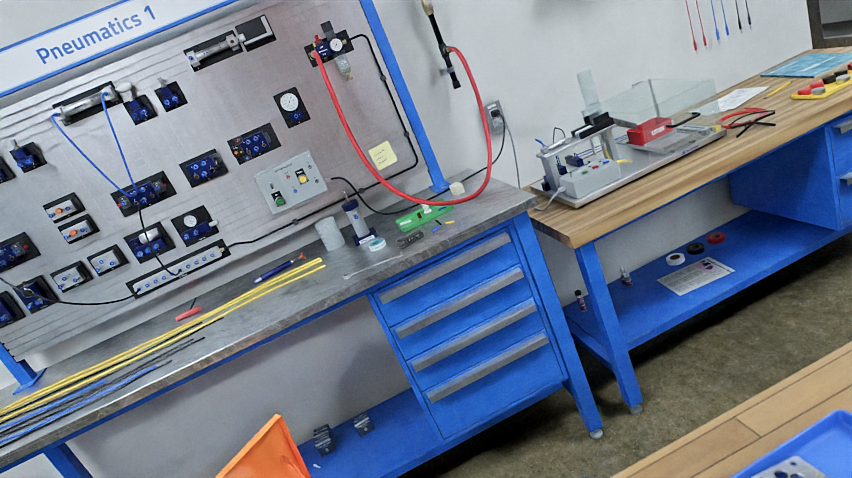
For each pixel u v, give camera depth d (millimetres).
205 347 1523
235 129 1792
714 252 2313
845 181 1912
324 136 1868
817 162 1918
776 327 2070
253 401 2238
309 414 2316
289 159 1842
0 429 1571
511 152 2232
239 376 2195
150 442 2175
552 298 1724
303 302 1540
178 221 1815
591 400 1870
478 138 2182
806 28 2424
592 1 2151
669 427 1852
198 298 1980
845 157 1884
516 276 1643
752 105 2050
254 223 1886
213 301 1877
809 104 1851
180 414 2175
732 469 618
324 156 1885
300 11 1748
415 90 2071
